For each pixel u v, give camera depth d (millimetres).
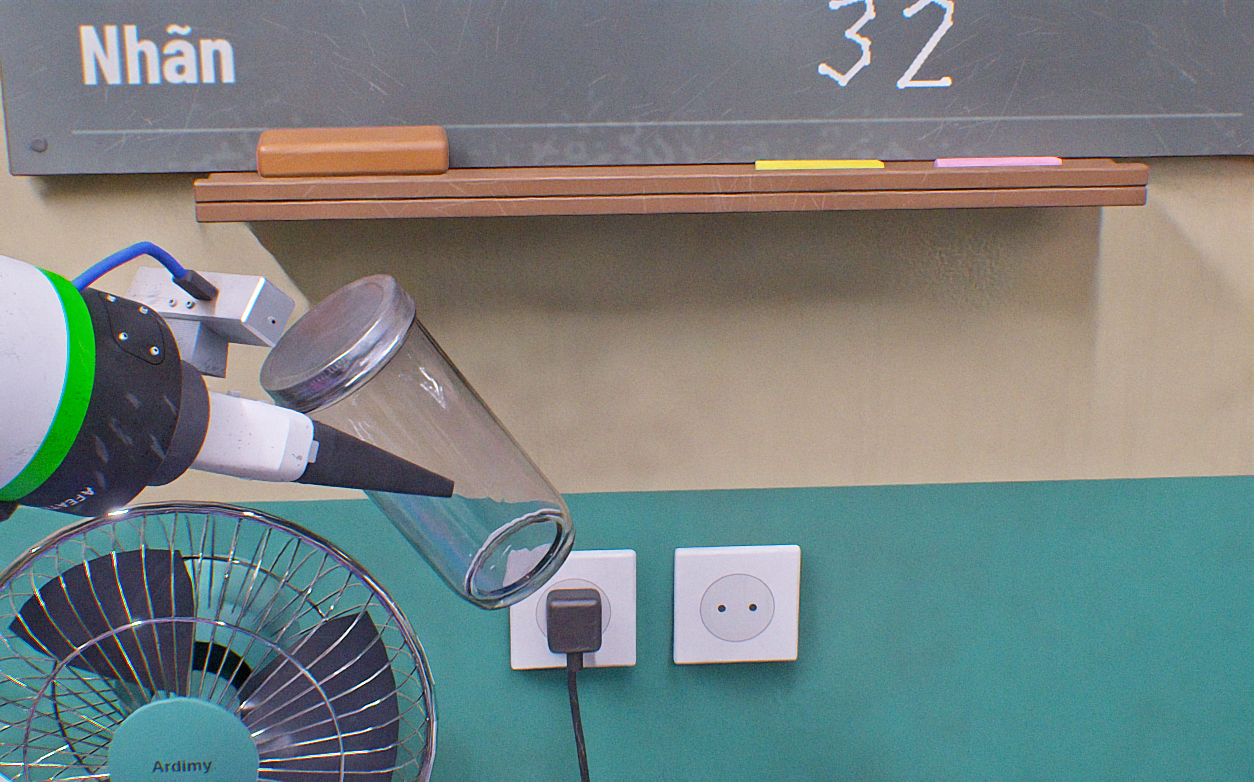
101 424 867
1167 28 1264
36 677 1162
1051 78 1270
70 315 859
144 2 1217
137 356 884
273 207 1189
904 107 1269
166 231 1285
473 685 1401
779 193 1207
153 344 896
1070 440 1373
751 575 1372
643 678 1408
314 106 1244
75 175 1270
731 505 1370
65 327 853
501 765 1423
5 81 1227
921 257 1324
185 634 1099
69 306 862
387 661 1139
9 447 838
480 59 1242
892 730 1435
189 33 1225
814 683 1418
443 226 1296
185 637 1100
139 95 1235
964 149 1281
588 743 1422
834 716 1428
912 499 1378
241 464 935
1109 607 1415
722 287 1322
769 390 1347
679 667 1407
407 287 1307
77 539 1347
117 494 897
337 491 1350
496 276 1309
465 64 1242
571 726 1417
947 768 1448
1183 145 1289
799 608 1399
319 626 1084
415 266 1303
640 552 1377
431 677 1133
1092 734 1447
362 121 1249
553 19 1237
